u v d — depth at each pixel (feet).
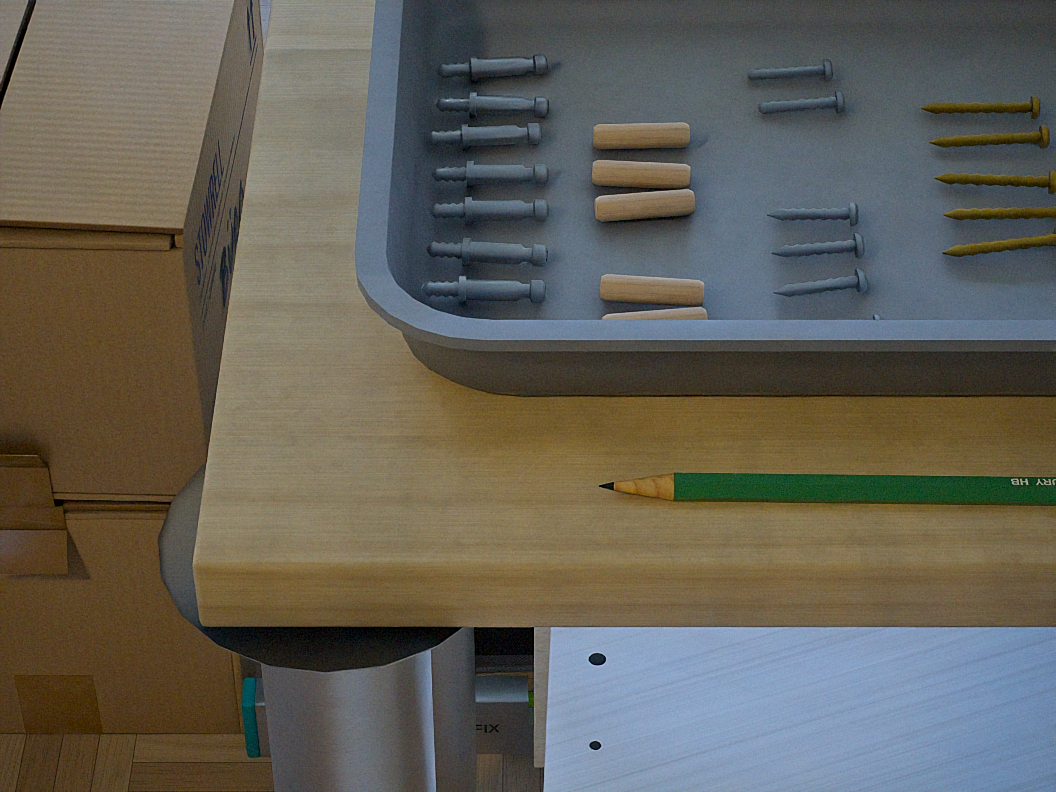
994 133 2.570
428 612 2.157
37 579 4.733
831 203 2.481
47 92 4.438
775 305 2.362
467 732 4.437
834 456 2.220
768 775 3.683
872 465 2.211
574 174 2.517
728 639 3.900
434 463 2.212
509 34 2.706
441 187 2.500
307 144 2.571
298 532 2.147
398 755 2.366
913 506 2.172
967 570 2.123
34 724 5.016
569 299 2.368
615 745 3.729
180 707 4.983
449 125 2.580
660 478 2.167
